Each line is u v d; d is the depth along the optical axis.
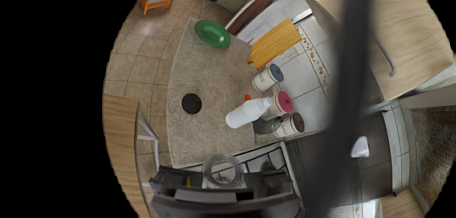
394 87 0.167
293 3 1.059
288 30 0.463
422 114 0.179
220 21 1.690
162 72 0.703
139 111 0.149
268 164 0.502
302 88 0.637
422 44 0.098
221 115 0.377
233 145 0.373
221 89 0.413
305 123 0.620
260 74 0.563
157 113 0.606
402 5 0.100
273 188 0.076
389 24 0.151
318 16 0.413
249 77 0.588
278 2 1.014
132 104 0.118
